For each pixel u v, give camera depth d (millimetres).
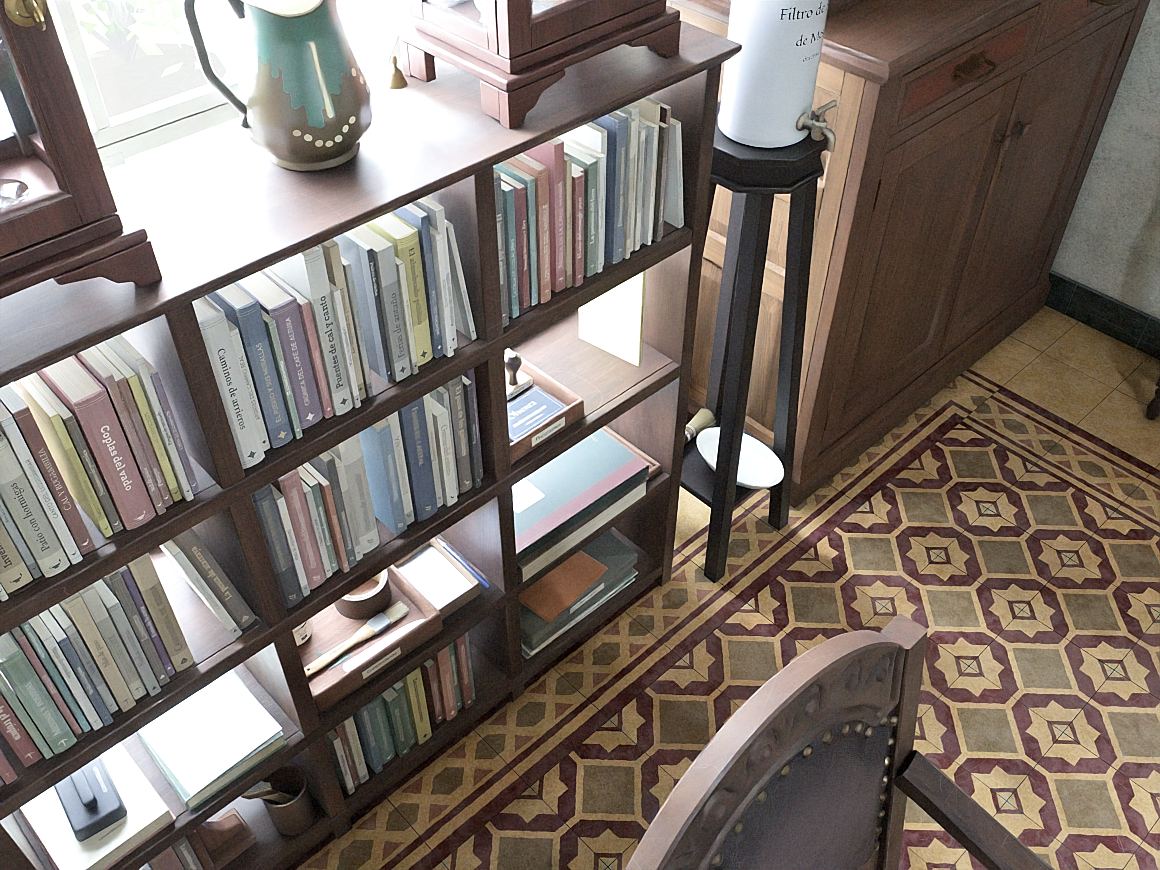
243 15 1071
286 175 1175
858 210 1860
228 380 1149
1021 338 2789
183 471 1171
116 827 1444
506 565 1726
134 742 1568
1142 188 2563
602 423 1704
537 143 1252
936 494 2384
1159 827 1819
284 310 1169
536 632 1937
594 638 2101
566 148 1420
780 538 2290
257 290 1189
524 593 1991
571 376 1762
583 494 1837
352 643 1678
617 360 1792
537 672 2041
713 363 2162
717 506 2078
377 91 1323
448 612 1729
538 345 1821
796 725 890
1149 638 2101
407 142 1229
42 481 1052
